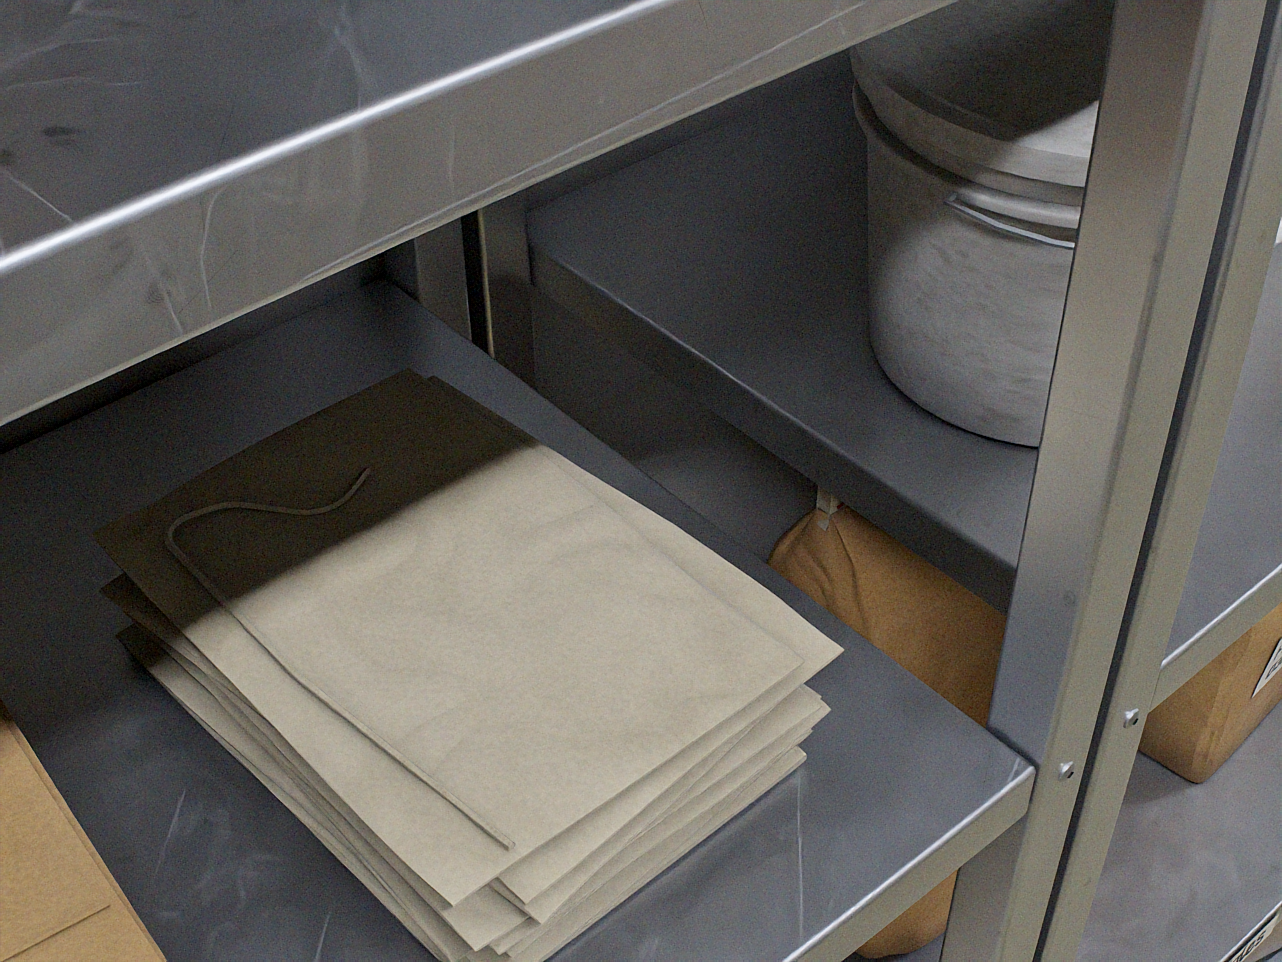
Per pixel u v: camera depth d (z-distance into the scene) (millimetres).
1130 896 1131
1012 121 709
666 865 632
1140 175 503
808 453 831
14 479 804
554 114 322
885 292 819
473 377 857
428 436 726
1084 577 602
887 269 808
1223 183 515
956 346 789
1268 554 756
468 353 872
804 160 1008
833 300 903
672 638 638
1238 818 1177
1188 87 476
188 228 281
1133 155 502
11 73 306
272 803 660
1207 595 737
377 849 595
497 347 968
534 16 318
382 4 323
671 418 1185
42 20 322
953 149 711
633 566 664
